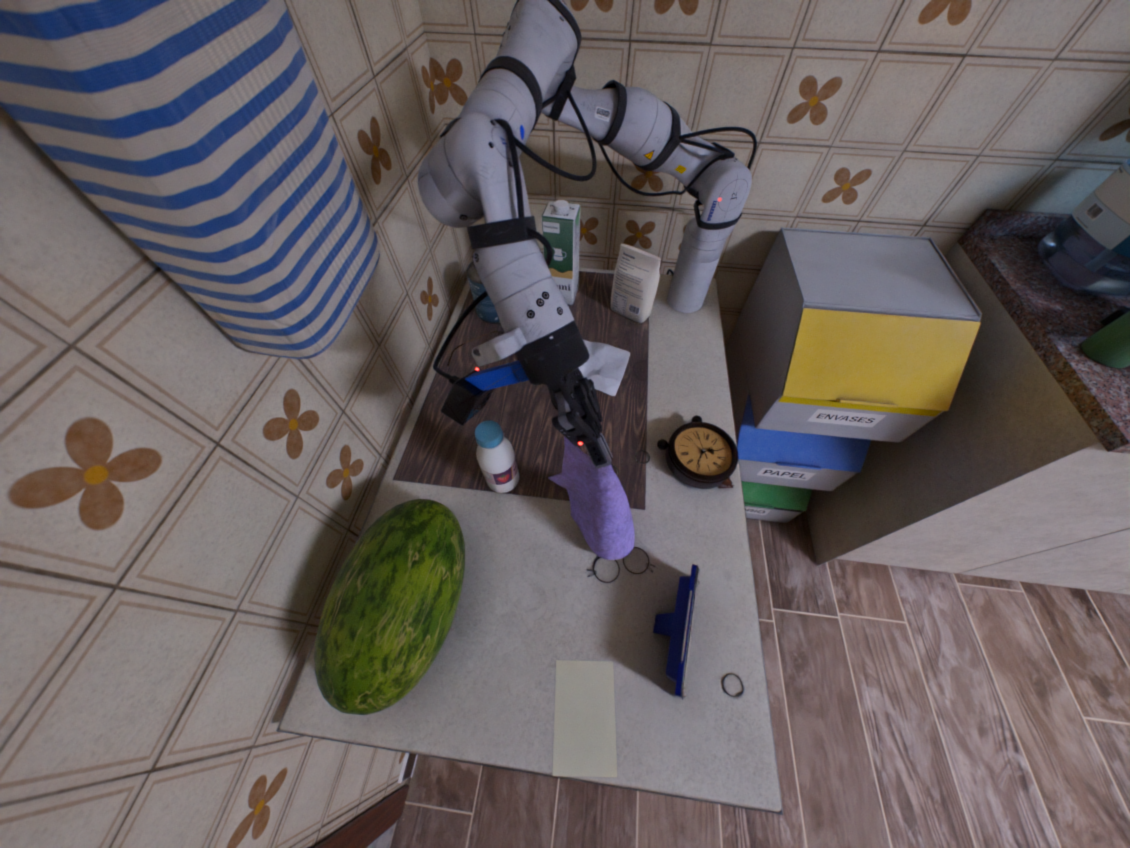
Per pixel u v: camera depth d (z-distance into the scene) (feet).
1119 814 3.397
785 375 2.782
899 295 2.677
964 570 4.045
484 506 2.315
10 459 0.905
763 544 4.660
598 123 1.977
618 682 1.843
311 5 1.602
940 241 3.156
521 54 1.422
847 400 2.730
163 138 0.819
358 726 1.750
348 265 1.448
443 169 1.157
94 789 1.139
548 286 1.291
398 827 3.335
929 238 3.031
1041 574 3.872
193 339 1.281
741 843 3.291
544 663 1.884
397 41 2.206
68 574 1.030
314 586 1.998
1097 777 3.529
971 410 2.862
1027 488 2.597
